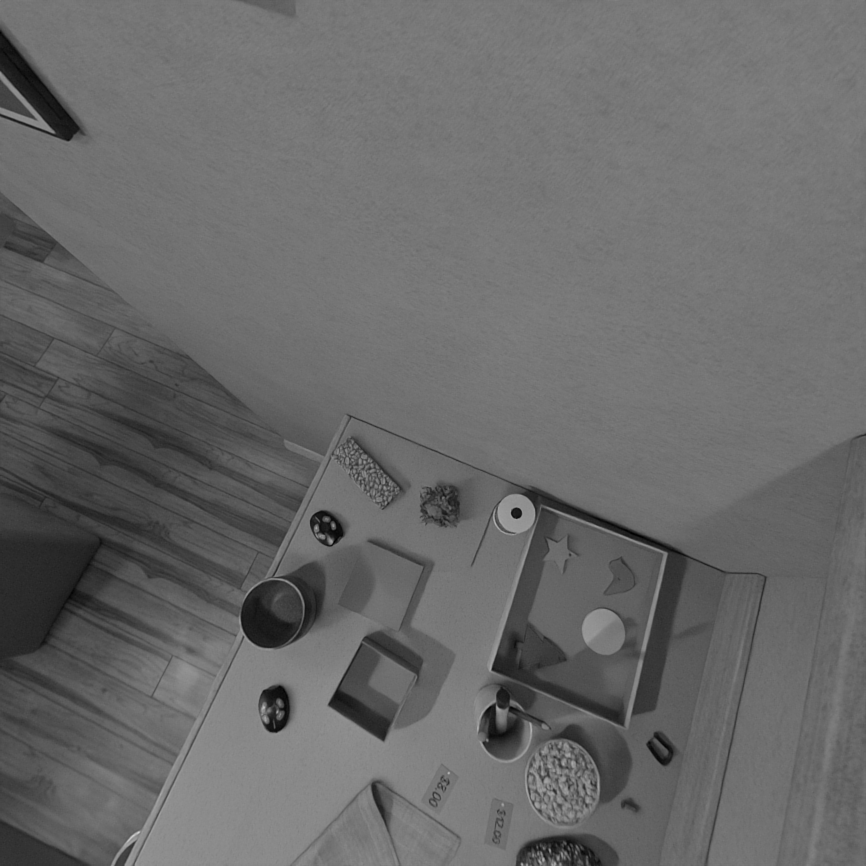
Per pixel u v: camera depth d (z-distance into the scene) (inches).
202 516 57.93
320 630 26.60
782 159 6.15
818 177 6.17
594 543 27.74
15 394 62.37
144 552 56.75
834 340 8.54
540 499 28.63
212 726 25.29
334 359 21.23
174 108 10.12
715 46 5.36
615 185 7.49
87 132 12.39
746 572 25.76
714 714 23.79
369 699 25.49
